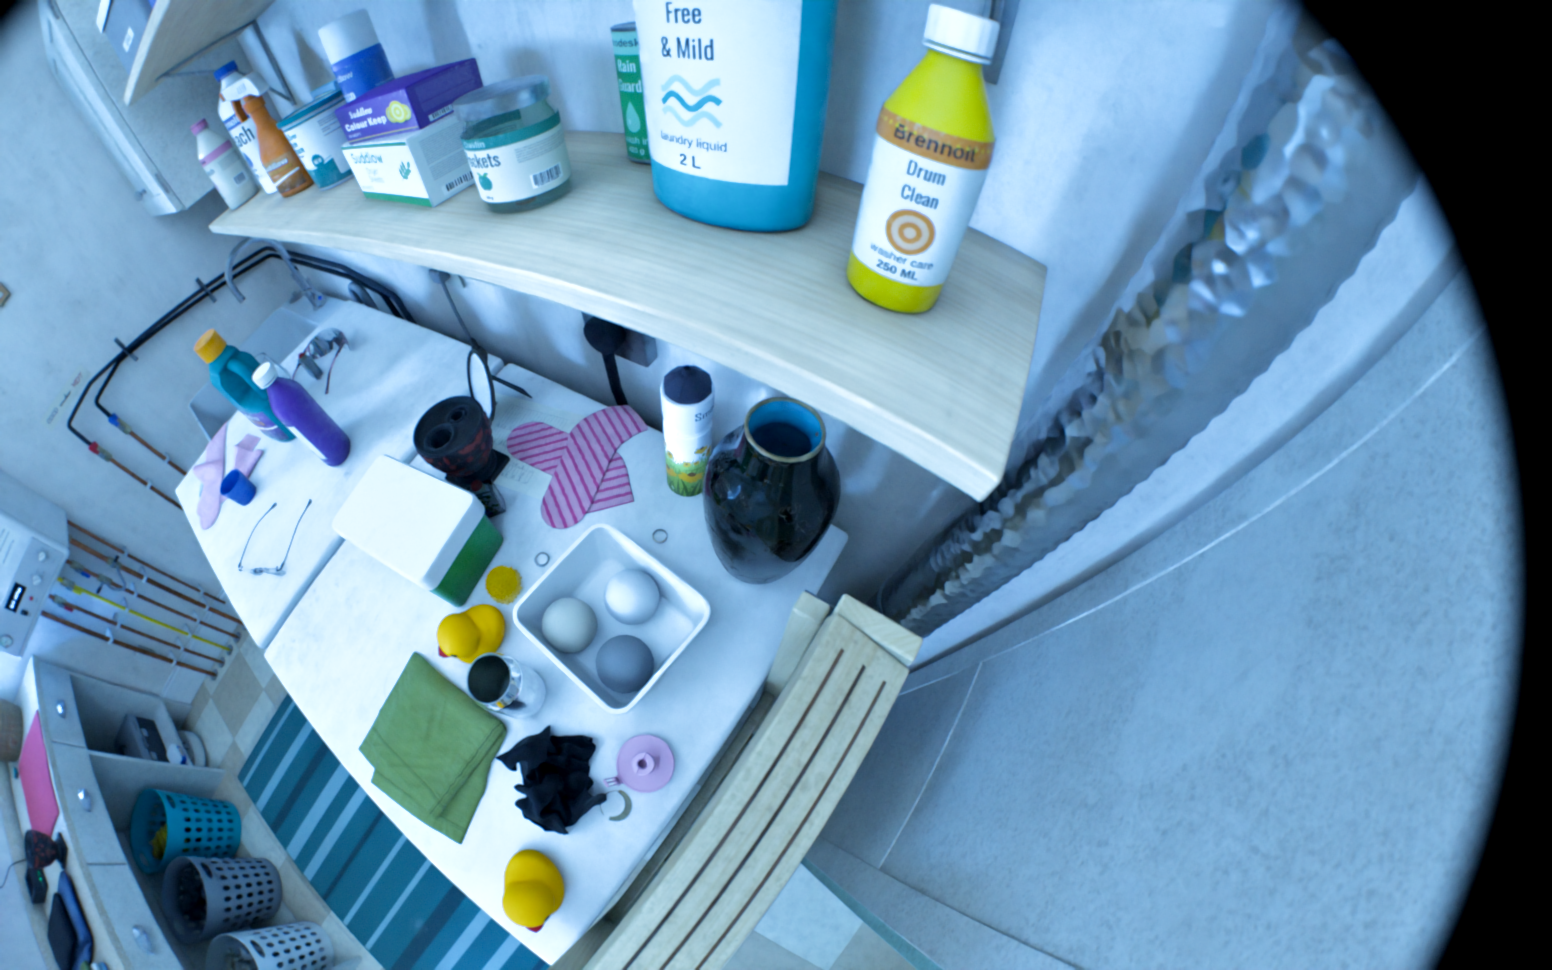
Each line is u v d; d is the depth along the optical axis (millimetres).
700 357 641
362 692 610
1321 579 120
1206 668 213
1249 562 196
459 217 323
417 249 312
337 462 761
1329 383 114
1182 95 82
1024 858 315
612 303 257
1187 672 233
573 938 479
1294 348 129
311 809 1452
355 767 570
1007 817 380
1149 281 157
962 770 532
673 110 208
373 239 333
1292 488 156
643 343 642
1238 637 189
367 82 303
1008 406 206
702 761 549
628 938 247
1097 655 372
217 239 933
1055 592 537
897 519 663
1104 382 217
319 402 854
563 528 676
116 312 758
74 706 911
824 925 1227
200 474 805
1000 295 242
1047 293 278
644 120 290
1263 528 186
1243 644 182
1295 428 161
